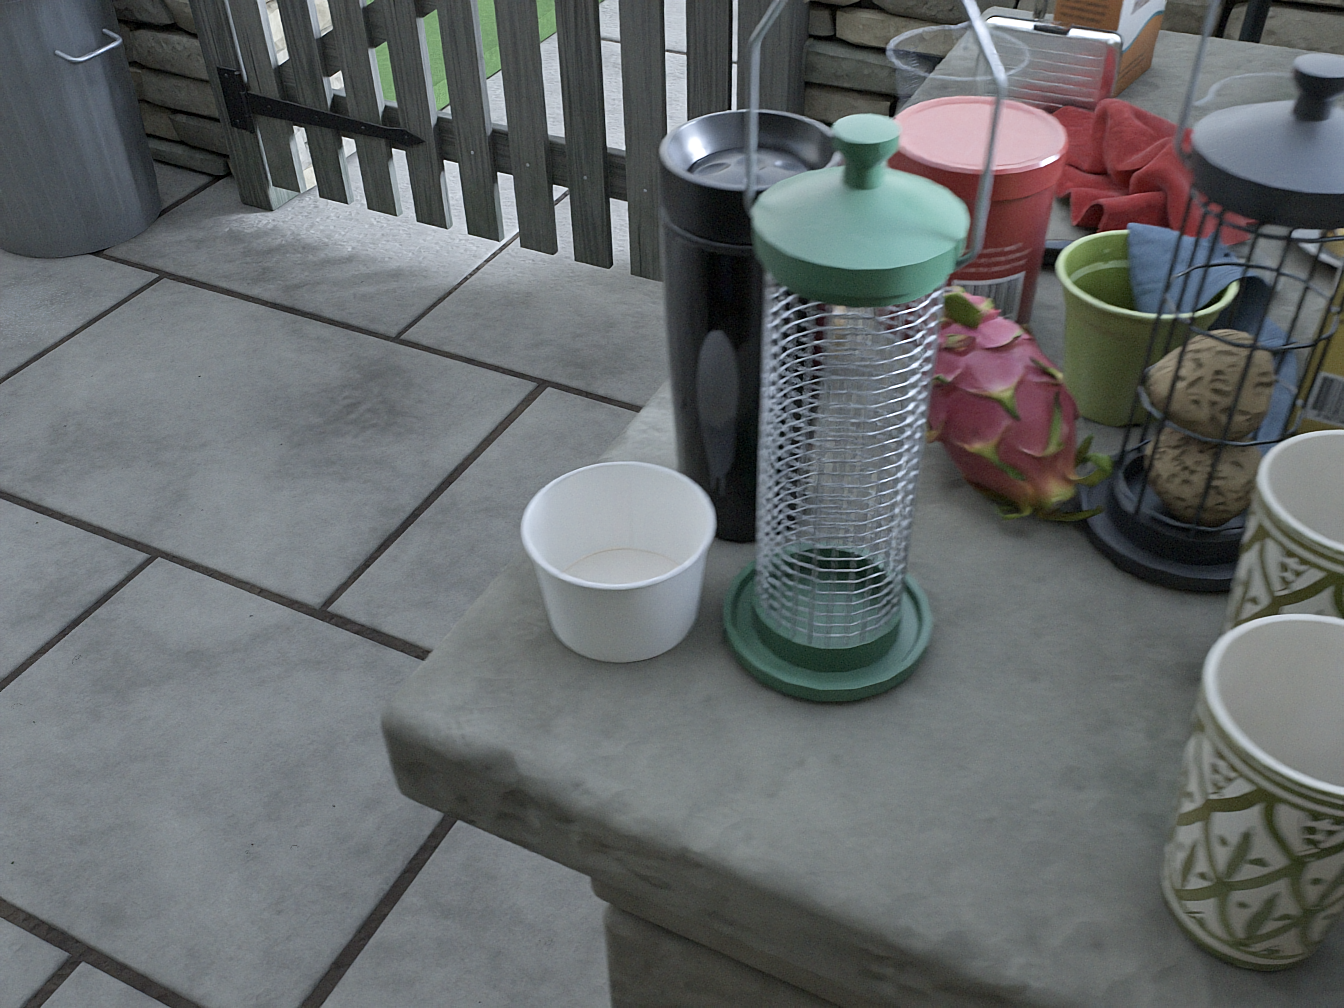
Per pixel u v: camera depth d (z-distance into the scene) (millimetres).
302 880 1428
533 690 601
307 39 2301
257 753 1563
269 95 2422
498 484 1944
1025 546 671
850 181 470
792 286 476
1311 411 719
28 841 1473
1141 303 739
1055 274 878
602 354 2207
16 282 2414
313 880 1427
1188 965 492
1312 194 513
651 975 763
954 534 679
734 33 3309
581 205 2243
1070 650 615
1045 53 1017
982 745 573
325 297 2359
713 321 585
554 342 2237
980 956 498
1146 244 739
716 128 597
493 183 2308
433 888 1416
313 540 1854
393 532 1873
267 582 1790
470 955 1355
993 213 741
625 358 2197
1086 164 977
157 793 1520
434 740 585
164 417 2085
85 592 1780
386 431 2048
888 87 1936
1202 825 460
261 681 1651
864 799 552
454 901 1404
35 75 2259
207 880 1430
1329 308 556
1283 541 510
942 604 640
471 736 582
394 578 1791
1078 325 720
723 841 538
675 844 543
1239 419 603
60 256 2480
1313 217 520
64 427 2068
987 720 584
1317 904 451
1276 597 526
